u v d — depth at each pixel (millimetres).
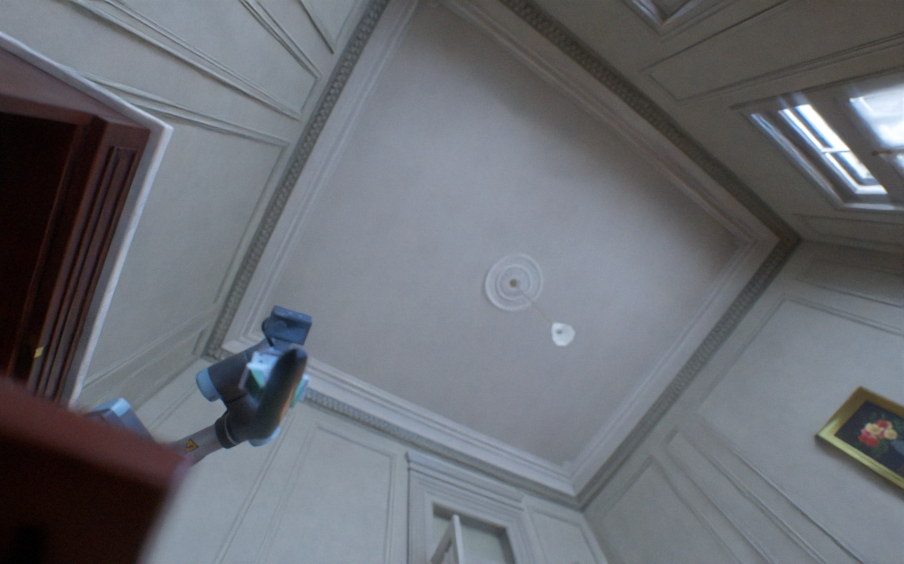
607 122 3218
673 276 3829
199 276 2253
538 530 3530
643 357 4099
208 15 1197
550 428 4244
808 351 2978
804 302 3181
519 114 3158
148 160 628
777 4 1566
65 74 572
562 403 4153
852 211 2571
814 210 2906
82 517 146
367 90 2910
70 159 516
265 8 1440
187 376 2834
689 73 2339
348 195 3196
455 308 3640
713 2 1736
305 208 3141
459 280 3557
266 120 2024
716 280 3889
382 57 2856
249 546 2009
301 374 378
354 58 2662
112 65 965
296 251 3287
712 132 2795
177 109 1292
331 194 3176
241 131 1814
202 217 1910
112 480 142
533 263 3567
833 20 1488
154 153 627
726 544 2806
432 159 3189
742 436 3122
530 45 2928
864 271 2877
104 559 154
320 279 3392
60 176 518
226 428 615
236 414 614
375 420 3636
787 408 2916
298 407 3260
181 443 606
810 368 2905
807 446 2672
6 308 564
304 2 1700
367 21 2541
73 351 706
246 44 1480
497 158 3251
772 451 2862
